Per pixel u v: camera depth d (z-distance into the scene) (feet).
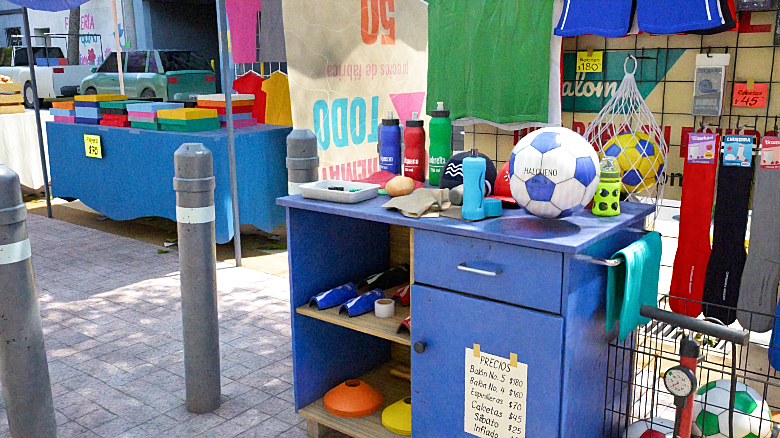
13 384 6.236
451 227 5.562
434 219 5.802
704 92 6.780
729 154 6.710
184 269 7.522
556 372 5.229
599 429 6.049
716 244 6.945
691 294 7.182
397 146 7.669
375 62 15.759
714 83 6.710
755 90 6.729
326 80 14.777
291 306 7.035
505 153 8.597
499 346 5.503
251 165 14.086
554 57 7.473
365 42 15.415
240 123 14.978
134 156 15.065
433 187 7.259
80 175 16.594
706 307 6.789
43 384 6.388
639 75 7.431
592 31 7.060
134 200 15.380
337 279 7.502
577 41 7.748
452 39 8.017
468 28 7.877
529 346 5.332
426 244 5.814
